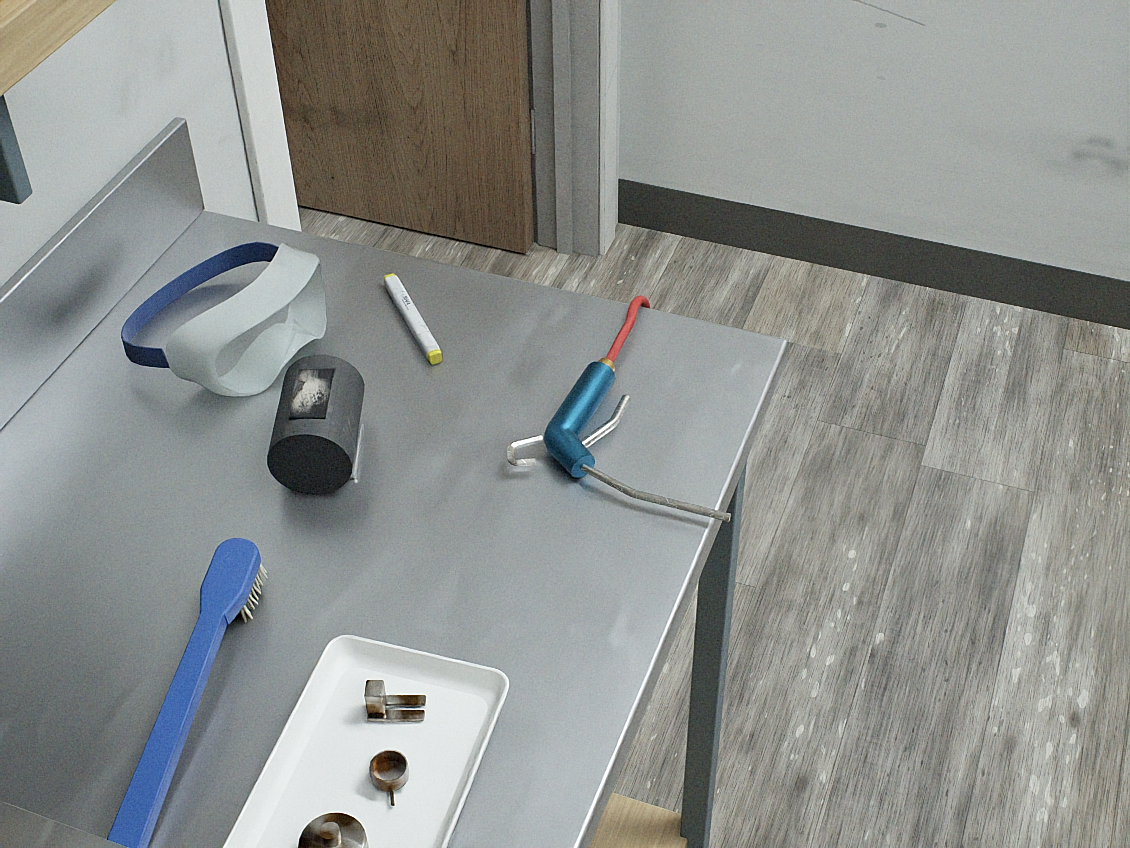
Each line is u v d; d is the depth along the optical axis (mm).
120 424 1216
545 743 987
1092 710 2059
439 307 1319
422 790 960
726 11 2527
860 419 2490
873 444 2446
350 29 2621
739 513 1384
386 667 1030
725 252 2826
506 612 1068
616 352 1252
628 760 2013
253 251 1333
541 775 969
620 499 1147
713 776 1671
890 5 2415
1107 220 2526
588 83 2574
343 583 1090
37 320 1225
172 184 1368
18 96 1158
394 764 969
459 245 2854
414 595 1081
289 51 2701
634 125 2743
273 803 953
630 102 2714
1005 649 2138
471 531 1125
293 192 1597
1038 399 2519
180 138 1363
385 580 1092
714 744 1612
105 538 1125
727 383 1242
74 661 1041
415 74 2635
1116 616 2179
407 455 1185
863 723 2051
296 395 1141
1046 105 2431
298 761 977
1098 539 2288
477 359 1268
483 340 1286
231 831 919
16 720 1005
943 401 2519
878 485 2379
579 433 1181
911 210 2652
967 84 2457
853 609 2196
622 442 1193
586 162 2685
